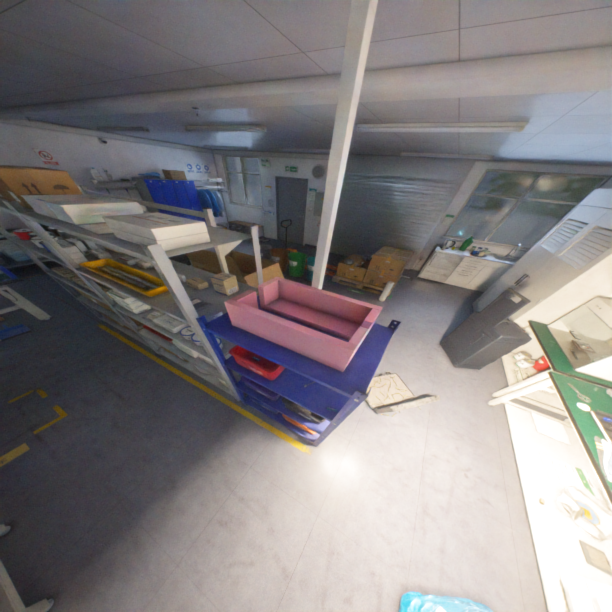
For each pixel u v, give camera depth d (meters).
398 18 0.634
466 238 4.241
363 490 1.404
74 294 2.282
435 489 1.438
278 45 0.819
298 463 1.509
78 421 1.640
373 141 2.592
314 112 1.630
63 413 1.683
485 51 0.750
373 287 3.845
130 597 0.996
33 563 1.058
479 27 0.642
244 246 5.750
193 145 4.991
